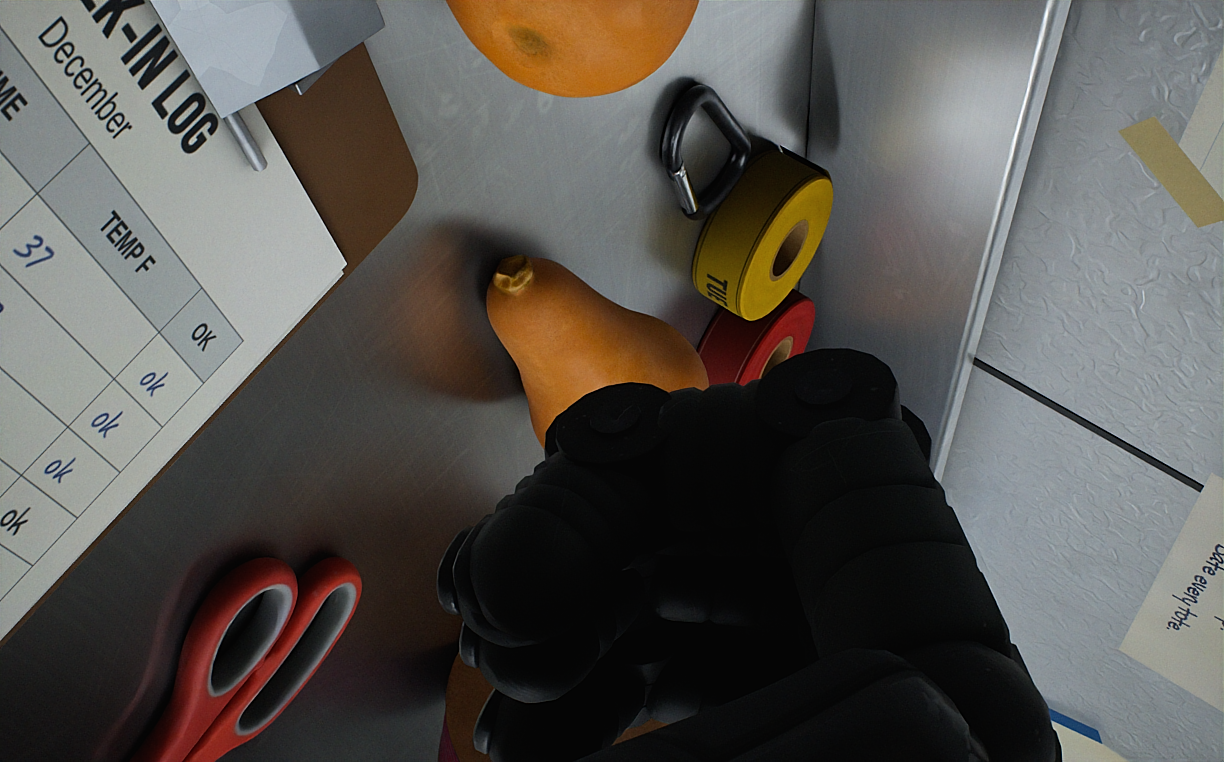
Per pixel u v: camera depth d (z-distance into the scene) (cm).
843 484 11.8
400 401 45.2
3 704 36.3
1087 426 69.8
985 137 55.0
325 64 30.9
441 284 43.5
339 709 53.6
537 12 31.8
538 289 44.3
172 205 31.2
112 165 29.1
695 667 16.8
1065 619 87.2
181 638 41.7
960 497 84.3
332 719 53.5
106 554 36.6
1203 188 52.3
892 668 9.8
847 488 11.7
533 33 32.7
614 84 34.0
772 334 64.7
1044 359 68.0
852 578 11.0
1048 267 62.6
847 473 11.8
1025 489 78.5
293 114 33.2
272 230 34.5
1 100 26.0
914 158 58.8
